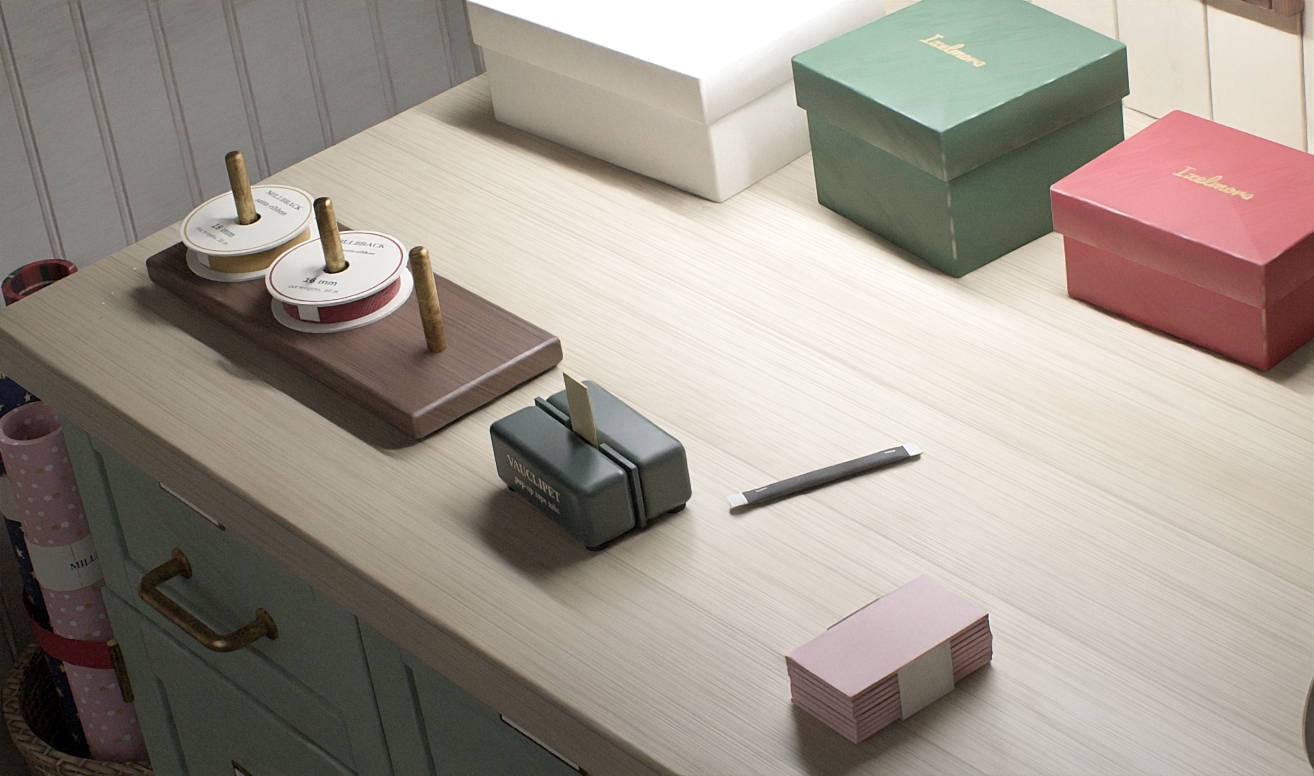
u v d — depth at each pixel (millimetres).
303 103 2603
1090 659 1561
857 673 1528
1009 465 1716
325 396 1876
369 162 2126
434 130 2153
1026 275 1883
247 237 1971
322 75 2606
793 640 1609
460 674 1671
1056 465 1709
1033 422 1748
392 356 1863
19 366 1999
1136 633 1574
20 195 2455
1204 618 1576
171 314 1987
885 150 1890
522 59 2087
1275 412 1723
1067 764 1495
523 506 1747
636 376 1846
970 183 1865
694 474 1751
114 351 1957
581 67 2042
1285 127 1931
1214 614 1578
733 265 1940
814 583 1649
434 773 1834
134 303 2006
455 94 2196
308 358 1879
